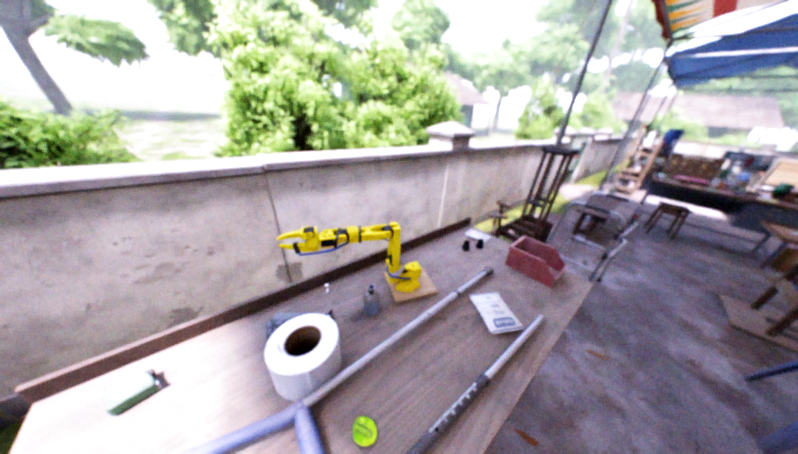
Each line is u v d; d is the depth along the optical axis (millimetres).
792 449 1162
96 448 418
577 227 2957
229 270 1347
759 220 2674
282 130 3158
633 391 1356
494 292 843
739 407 1322
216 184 1149
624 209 4301
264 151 3035
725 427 1226
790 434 1082
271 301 723
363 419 480
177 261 1170
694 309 2024
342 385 542
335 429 469
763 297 1996
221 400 498
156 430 446
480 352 645
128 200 977
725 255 2977
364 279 875
